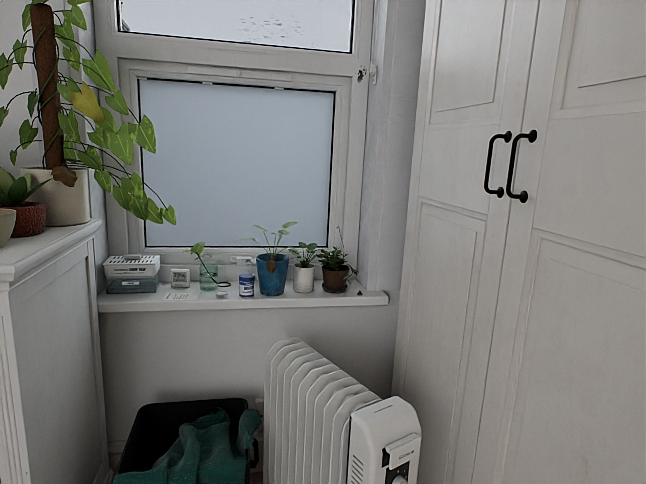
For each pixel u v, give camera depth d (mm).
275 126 1503
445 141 1077
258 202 1550
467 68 986
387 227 1462
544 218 730
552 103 713
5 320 781
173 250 1513
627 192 575
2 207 900
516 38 804
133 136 1092
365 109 1503
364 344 1568
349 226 1588
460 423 1019
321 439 1070
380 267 1491
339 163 1551
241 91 1456
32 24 1011
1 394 809
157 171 1461
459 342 1019
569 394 682
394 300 1552
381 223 1455
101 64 1046
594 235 628
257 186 1537
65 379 1050
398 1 1306
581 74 660
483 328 909
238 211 1544
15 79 1178
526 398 783
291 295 1421
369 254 1481
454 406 1045
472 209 953
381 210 1447
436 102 1139
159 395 1461
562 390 696
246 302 1363
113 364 1407
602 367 620
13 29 1151
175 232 1518
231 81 1427
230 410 1384
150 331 1406
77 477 1131
